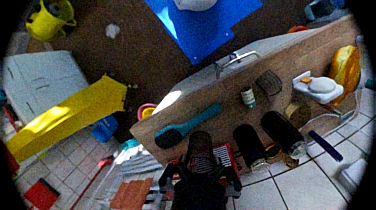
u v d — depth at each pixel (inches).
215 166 8.62
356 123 8.59
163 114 11.86
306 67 8.08
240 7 12.34
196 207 3.85
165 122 12.26
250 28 32.17
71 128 23.21
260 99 10.02
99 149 49.49
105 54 40.84
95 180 38.42
